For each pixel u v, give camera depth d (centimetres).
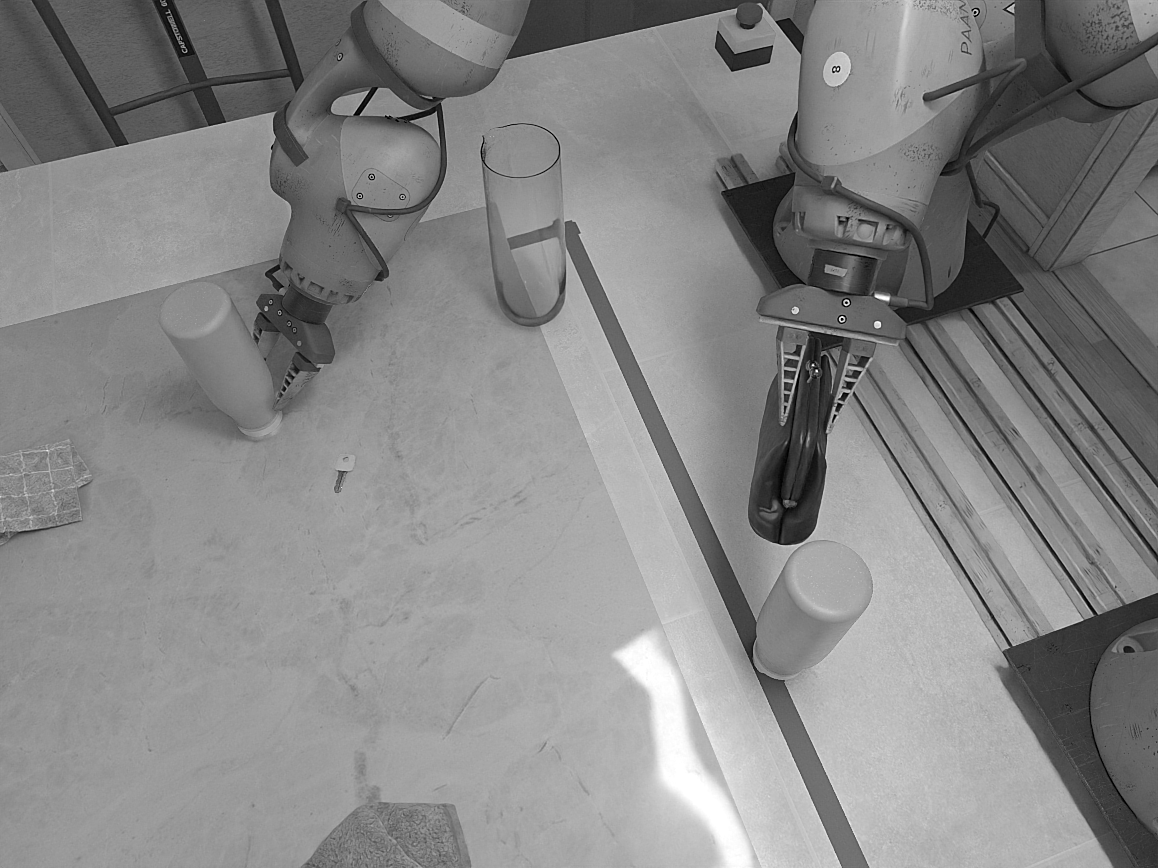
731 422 102.4
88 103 182.0
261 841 79.3
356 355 108.2
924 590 91.2
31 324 111.6
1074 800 80.3
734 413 103.1
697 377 105.9
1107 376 205.0
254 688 86.7
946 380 100.3
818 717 84.5
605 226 119.4
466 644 88.7
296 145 83.4
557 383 105.6
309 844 79.1
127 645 89.2
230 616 90.6
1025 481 93.2
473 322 110.7
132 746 83.9
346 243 87.1
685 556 93.6
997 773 81.6
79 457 100.4
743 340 108.7
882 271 103.0
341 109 133.1
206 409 104.3
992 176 229.8
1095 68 51.9
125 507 97.5
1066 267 222.3
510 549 94.2
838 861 77.9
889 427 97.0
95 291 114.5
